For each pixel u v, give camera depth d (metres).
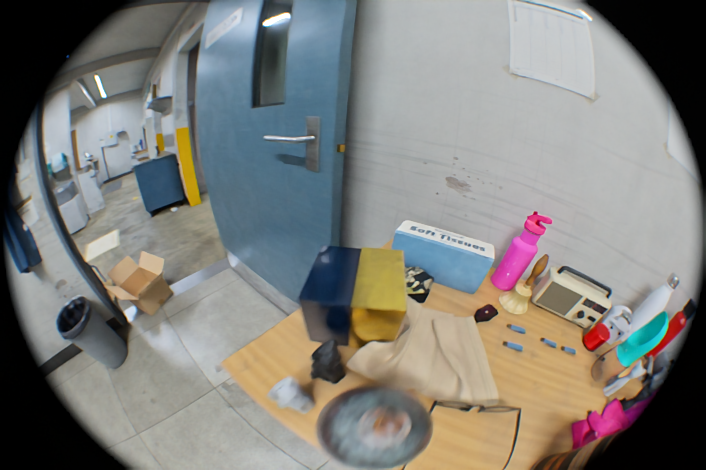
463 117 0.436
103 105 2.454
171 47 1.223
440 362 0.309
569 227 0.385
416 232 0.475
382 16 0.366
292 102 0.468
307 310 0.283
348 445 0.086
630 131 0.175
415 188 0.609
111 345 0.555
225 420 0.557
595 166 0.285
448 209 0.578
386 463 0.075
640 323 0.192
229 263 1.498
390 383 0.270
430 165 0.550
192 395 0.617
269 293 1.173
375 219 0.747
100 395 0.326
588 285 0.323
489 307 0.399
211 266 1.444
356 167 0.692
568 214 0.376
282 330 0.356
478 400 0.233
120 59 1.040
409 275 0.460
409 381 0.270
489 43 0.287
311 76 0.400
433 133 0.502
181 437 0.390
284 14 0.489
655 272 0.206
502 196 0.471
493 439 0.163
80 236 1.482
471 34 0.294
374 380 0.283
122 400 0.397
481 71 0.345
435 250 0.448
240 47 0.463
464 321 0.378
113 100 2.666
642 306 0.207
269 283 1.091
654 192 0.177
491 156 0.444
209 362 0.808
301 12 0.302
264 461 0.417
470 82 0.377
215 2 0.383
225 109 0.655
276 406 0.228
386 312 0.263
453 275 0.457
